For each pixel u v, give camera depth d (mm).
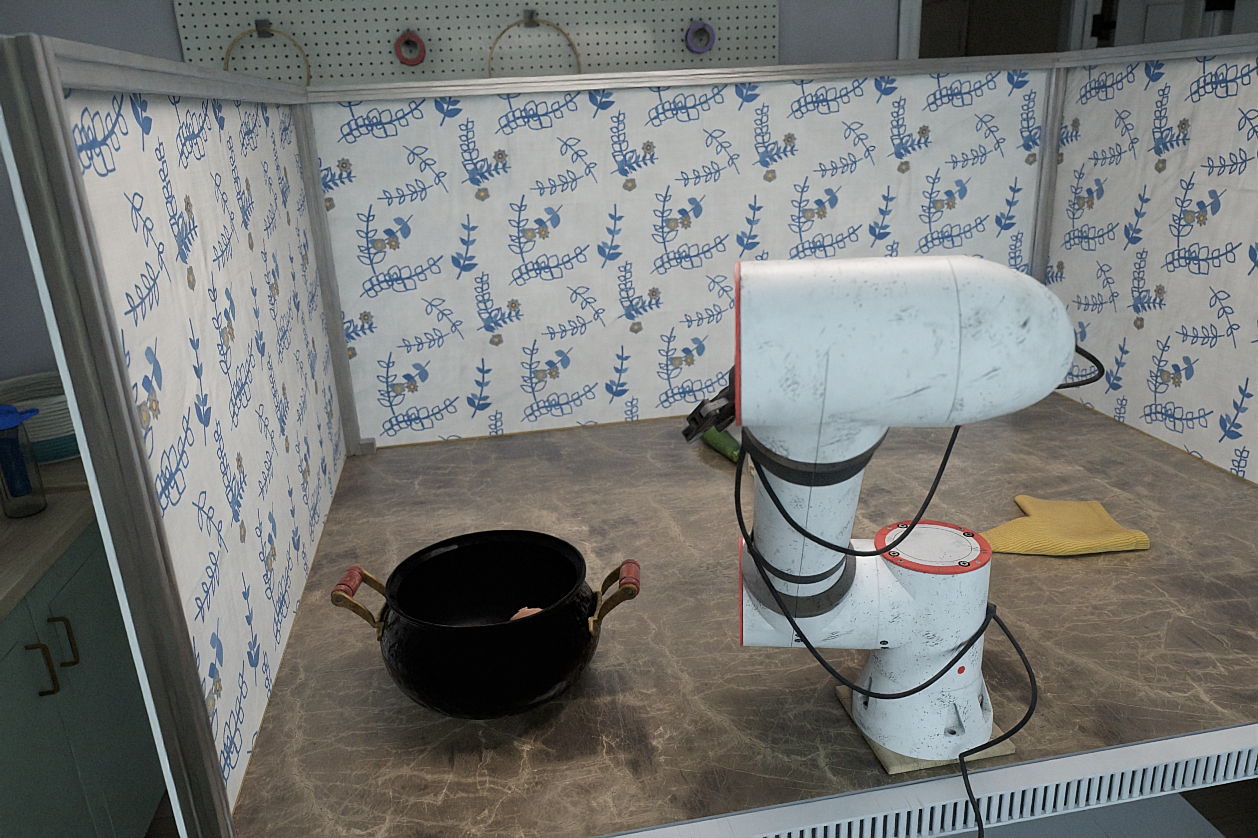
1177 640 1133
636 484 1683
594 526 1522
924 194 1974
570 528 1519
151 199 870
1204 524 1423
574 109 1791
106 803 1813
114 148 790
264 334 1275
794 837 880
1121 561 1326
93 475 684
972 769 935
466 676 981
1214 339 1604
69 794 1674
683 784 935
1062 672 1082
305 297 1615
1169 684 1051
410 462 1846
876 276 586
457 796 934
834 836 889
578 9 2332
